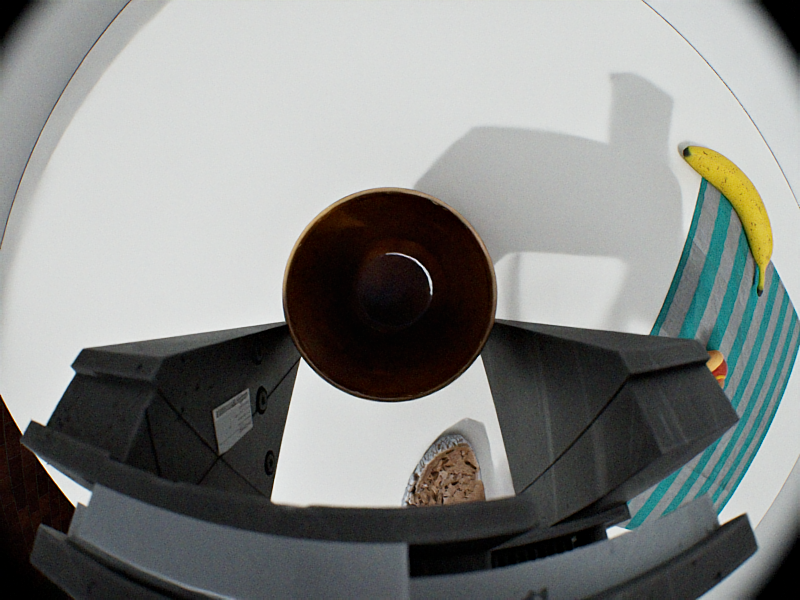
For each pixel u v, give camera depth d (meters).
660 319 0.198
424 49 0.193
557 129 0.194
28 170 0.206
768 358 0.195
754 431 0.200
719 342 0.197
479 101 0.195
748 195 0.159
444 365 0.125
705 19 0.136
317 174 0.200
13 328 0.218
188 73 0.197
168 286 0.207
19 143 0.178
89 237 0.207
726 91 0.181
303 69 0.196
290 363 0.114
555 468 0.062
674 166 0.192
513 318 0.202
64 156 0.204
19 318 0.216
